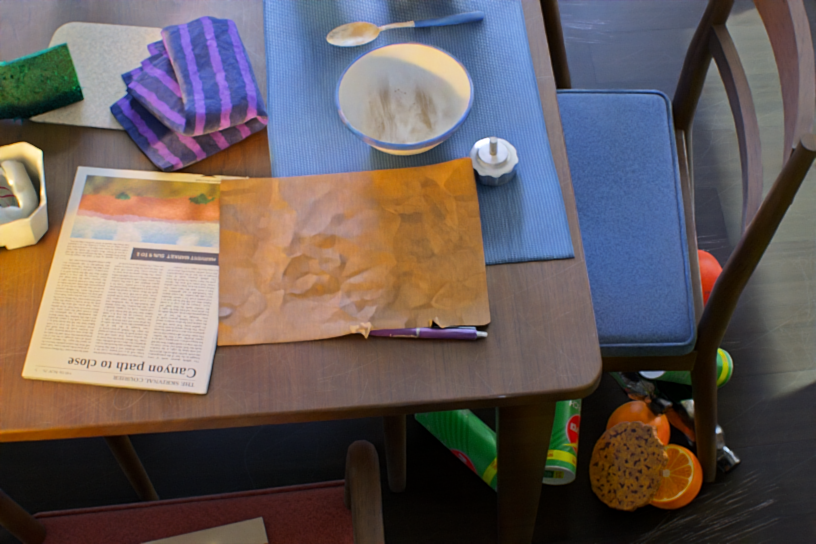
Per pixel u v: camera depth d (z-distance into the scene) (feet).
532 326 4.769
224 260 4.929
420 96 5.258
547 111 5.260
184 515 5.437
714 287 5.556
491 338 4.749
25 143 5.002
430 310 4.801
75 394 4.682
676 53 8.598
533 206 5.026
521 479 5.598
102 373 4.707
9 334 4.815
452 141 5.192
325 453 7.232
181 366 4.713
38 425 4.621
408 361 4.713
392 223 5.001
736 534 6.906
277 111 5.296
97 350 4.755
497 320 4.786
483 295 4.833
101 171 5.154
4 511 5.043
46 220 4.994
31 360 4.741
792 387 7.338
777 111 8.335
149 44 5.472
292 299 4.850
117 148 5.237
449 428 7.067
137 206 5.072
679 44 8.638
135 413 4.637
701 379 6.108
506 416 5.062
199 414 4.629
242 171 5.156
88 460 7.243
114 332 4.792
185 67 5.279
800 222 7.899
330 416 4.663
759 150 5.555
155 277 4.906
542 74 5.358
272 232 4.997
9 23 5.617
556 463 6.926
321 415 4.652
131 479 6.759
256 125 5.225
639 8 8.809
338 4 5.582
